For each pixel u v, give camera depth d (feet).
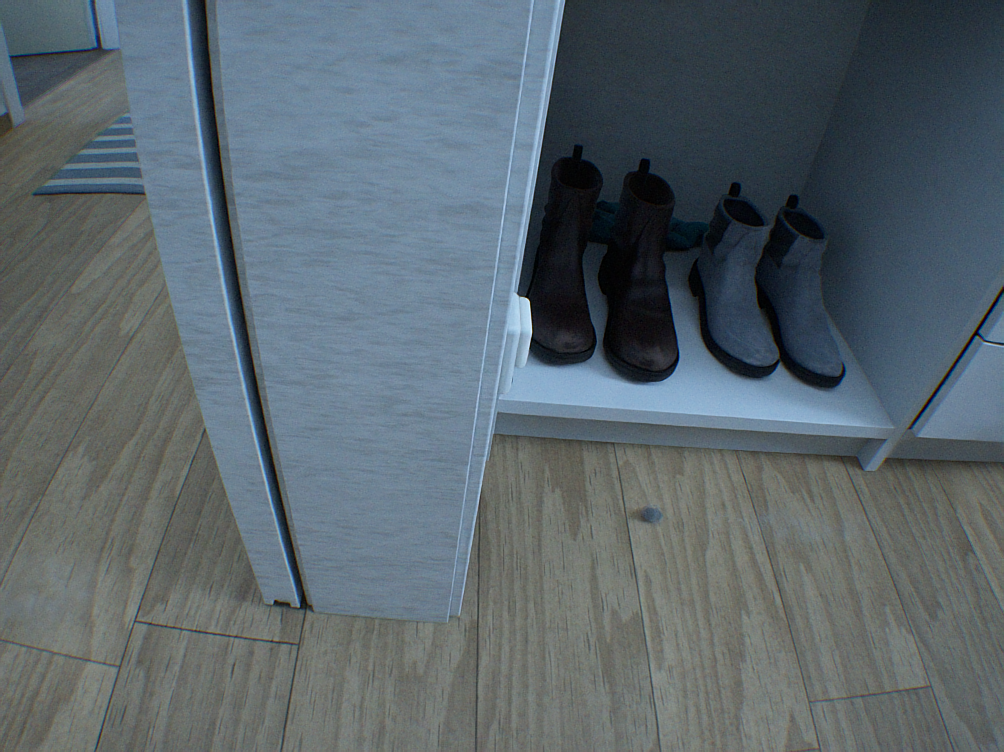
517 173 1.077
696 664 2.170
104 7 6.880
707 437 2.933
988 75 2.091
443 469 1.597
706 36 3.129
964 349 2.468
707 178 3.734
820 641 2.258
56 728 1.705
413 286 1.213
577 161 3.033
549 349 2.755
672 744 1.941
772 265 3.185
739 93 3.345
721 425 2.731
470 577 2.367
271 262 1.174
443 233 1.132
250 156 1.023
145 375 2.952
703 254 3.252
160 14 0.843
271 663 2.023
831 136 3.390
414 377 1.378
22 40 6.994
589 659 2.162
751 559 2.534
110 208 4.107
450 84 0.943
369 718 1.929
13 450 2.505
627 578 2.426
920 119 2.567
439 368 1.359
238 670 1.985
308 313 1.259
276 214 1.102
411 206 1.094
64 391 2.807
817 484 2.879
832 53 3.122
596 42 3.189
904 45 2.632
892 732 1.964
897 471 2.992
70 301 3.311
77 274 3.505
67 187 4.272
